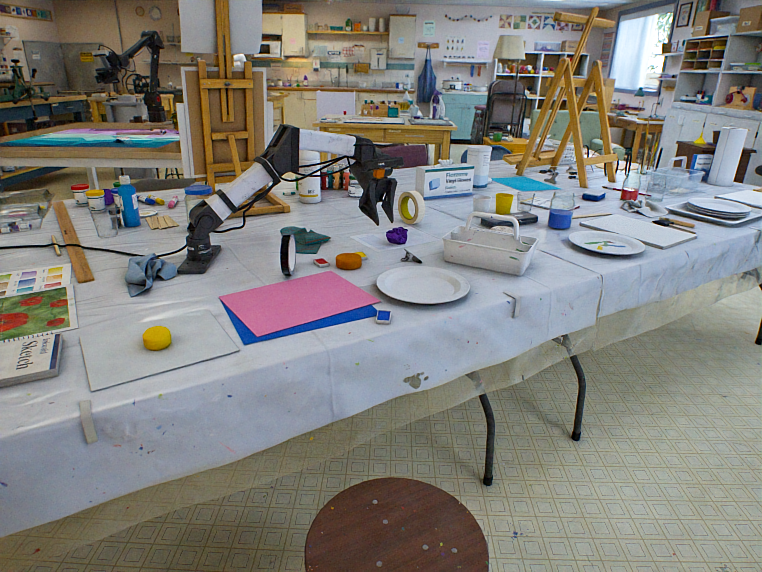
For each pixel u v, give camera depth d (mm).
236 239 1533
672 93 6476
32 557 1306
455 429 1840
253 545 1368
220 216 1313
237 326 1018
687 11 6129
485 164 2205
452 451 1732
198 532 1401
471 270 1338
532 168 2806
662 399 2033
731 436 1825
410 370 1054
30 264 1308
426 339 1054
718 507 1517
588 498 1547
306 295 1160
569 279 1296
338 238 1564
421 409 1945
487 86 9050
